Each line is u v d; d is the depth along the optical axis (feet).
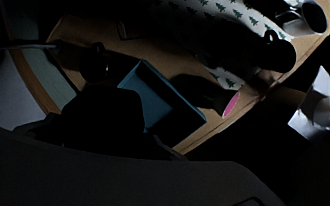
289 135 4.267
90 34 1.302
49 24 1.933
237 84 1.266
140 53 1.301
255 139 4.467
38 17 1.735
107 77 1.196
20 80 0.983
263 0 1.010
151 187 0.167
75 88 1.628
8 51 0.951
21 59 1.056
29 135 0.169
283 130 4.251
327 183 2.312
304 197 2.703
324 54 3.301
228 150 4.694
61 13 2.590
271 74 1.195
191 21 1.169
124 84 1.389
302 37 1.038
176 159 0.303
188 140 1.477
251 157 4.671
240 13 1.087
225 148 4.685
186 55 1.258
